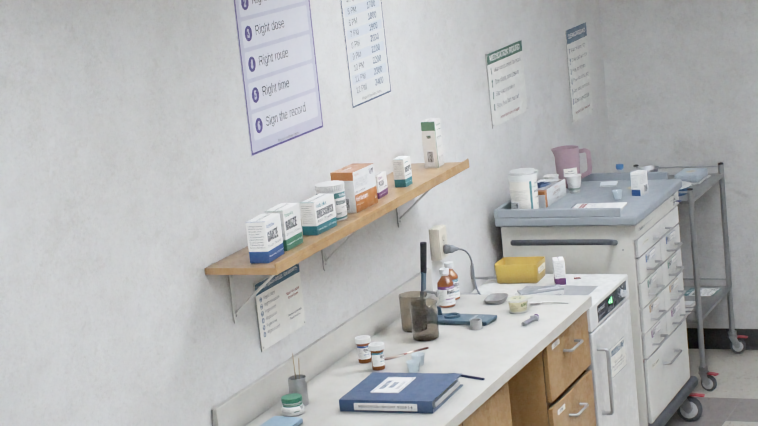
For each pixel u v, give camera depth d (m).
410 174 6.079
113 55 4.746
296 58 5.698
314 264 5.796
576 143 8.218
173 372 4.999
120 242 4.765
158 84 4.948
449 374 5.484
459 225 6.921
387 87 6.328
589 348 6.409
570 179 7.441
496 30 7.311
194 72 5.125
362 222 5.575
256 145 5.450
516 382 6.069
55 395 4.487
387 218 6.316
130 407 4.798
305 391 5.446
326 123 5.889
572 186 7.448
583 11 8.337
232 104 5.322
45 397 4.449
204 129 5.172
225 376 5.262
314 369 5.738
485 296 6.513
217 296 5.226
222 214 5.259
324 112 5.876
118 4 4.772
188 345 5.074
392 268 6.348
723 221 8.447
